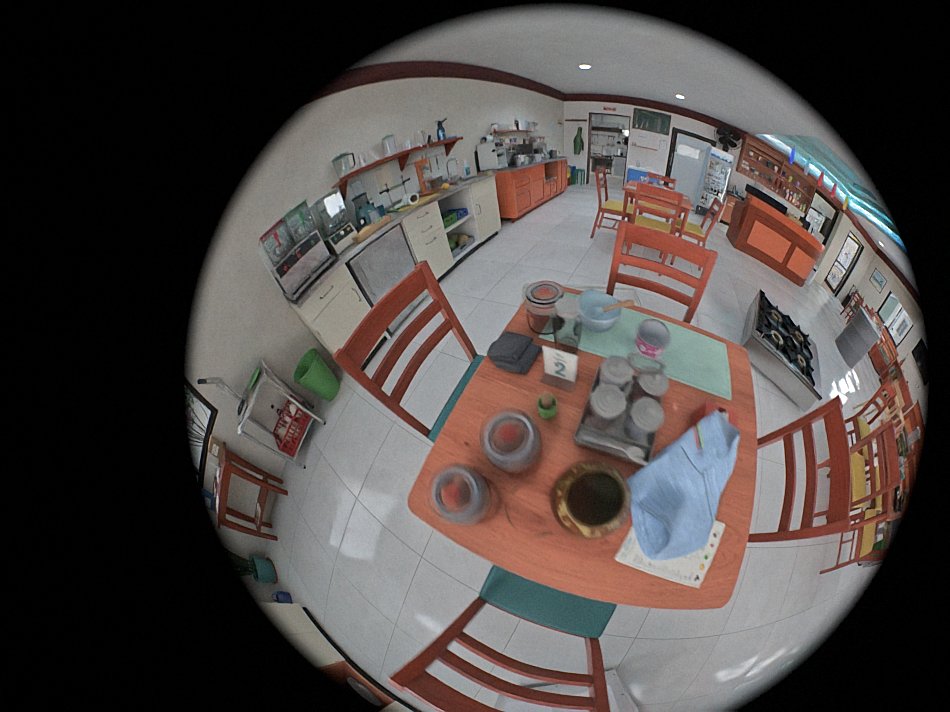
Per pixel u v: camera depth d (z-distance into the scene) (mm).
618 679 372
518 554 339
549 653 578
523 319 639
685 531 343
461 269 2151
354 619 461
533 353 558
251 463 547
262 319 630
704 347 587
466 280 2025
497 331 1639
